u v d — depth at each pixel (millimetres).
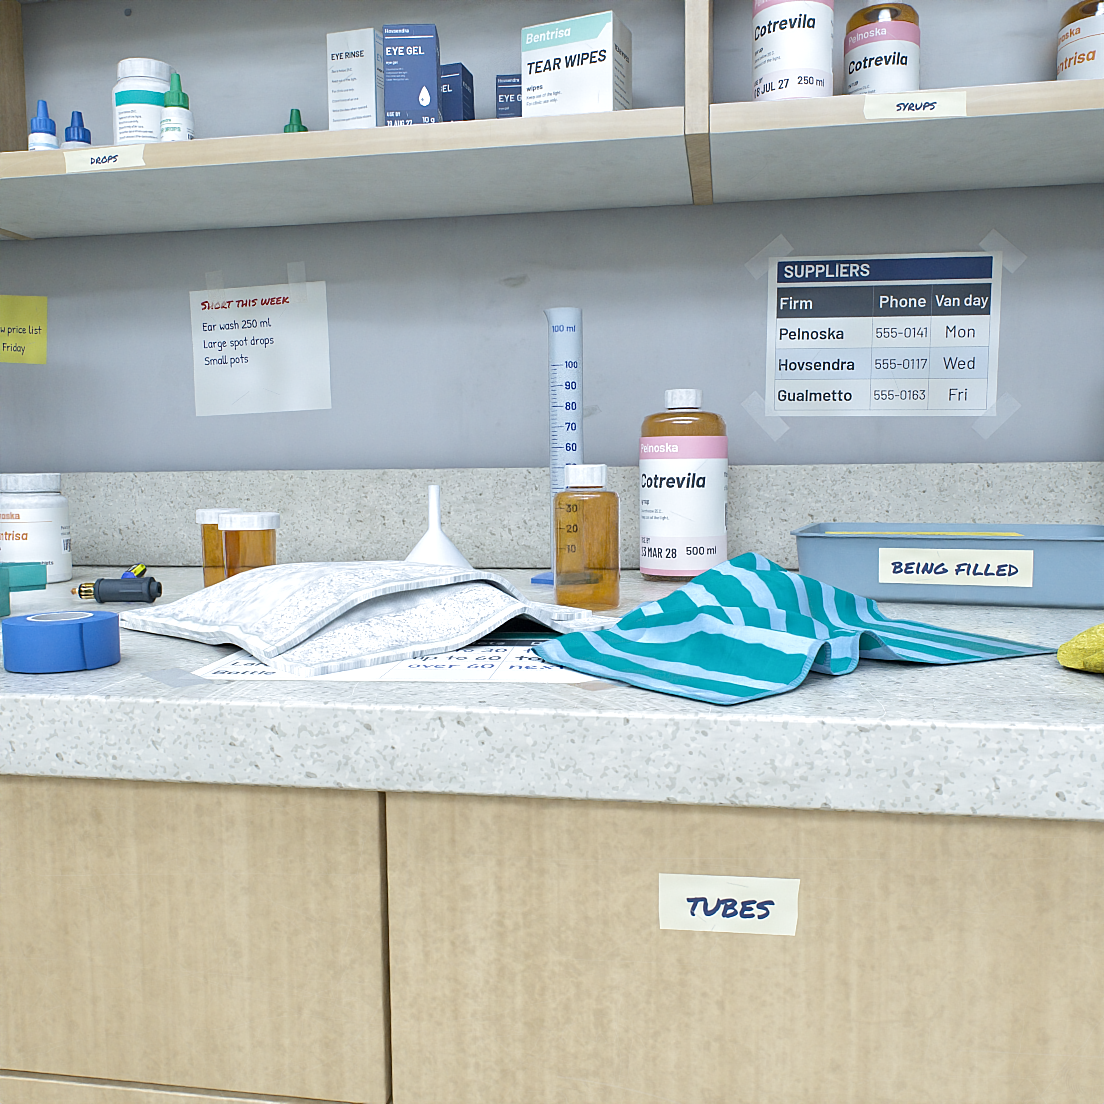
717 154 839
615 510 730
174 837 478
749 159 854
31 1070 500
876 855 425
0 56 1065
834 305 990
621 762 426
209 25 1063
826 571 764
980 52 944
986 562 722
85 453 1133
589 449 1040
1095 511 944
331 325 1075
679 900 440
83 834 485
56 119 1099
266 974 475
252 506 1080
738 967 438
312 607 556
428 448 1068
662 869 440
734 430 1015
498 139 814
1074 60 877
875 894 426
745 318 1005
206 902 477
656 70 993
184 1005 484
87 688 482
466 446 1061
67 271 1119
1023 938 418
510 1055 459
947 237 969
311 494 1068
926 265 973
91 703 465
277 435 1094
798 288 994
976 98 754
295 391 1083
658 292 1017
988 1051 424
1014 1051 422
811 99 773
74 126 1020
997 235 960
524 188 935
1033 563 712
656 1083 448
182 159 859
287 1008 475
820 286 990
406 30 863
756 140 804
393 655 536
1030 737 399
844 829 426
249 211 1007
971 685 469
